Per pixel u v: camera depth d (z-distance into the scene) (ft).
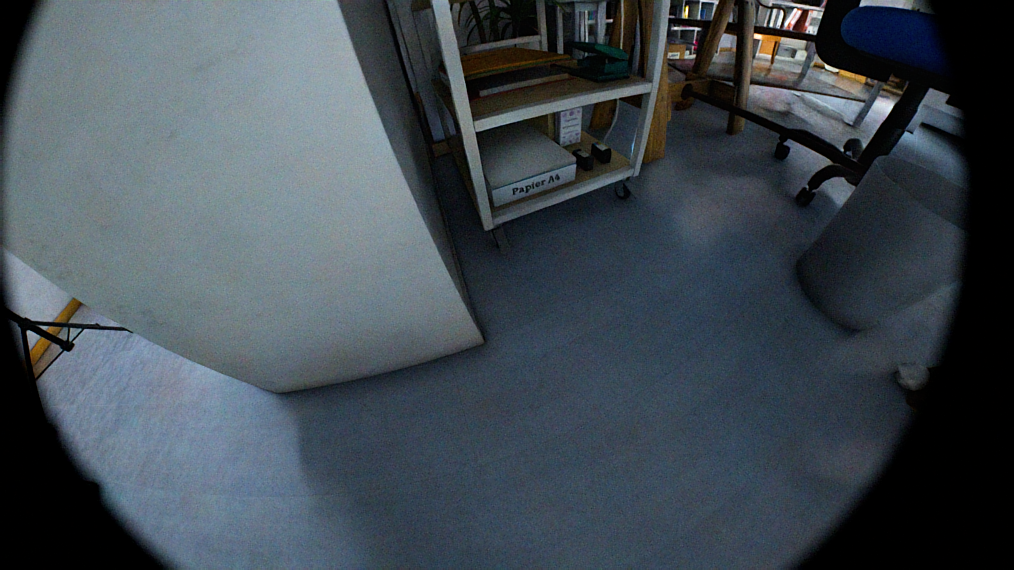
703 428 0.720
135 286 0.428
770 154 2.102
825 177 1.212
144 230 0.368
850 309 0.677
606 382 1.022
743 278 1.207
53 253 0.255
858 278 0.636
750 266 1.249
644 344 1.117
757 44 6.640
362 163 0.493
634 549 0.453
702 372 0.909
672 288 1.319
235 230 0.471
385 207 0.577
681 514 0.497
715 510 0.460
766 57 6.667
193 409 0.972
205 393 1.076
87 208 0.272
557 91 1.400
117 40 0.183
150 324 0.523
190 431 0.852
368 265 0.675
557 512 0.629
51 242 0.243
